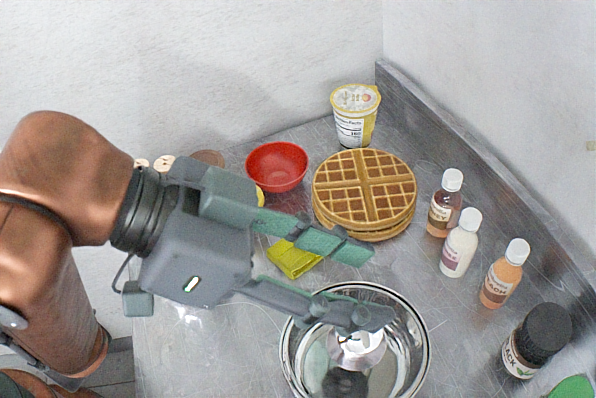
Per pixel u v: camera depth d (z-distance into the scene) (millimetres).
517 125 421
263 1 710
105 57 760
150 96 809
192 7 714
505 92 434
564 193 341
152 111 827
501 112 452
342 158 660
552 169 361
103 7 708
